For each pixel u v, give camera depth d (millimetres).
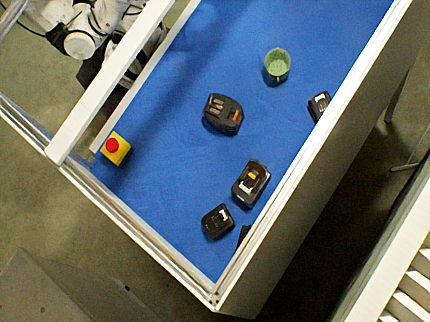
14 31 2692
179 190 1557
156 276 2260
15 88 2606
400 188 2184
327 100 1494
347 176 2232
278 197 863
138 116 1637
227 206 1521
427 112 2243
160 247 870
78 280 1682
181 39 1678
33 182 2463
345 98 881
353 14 1604
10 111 985
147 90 1654
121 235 2330
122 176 1597
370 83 988
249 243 852
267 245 923
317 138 872
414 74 2293
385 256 516
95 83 946
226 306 883
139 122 1631
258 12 1658
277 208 855
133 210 1565
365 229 2167
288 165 1522
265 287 1245
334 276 2141
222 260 1486
